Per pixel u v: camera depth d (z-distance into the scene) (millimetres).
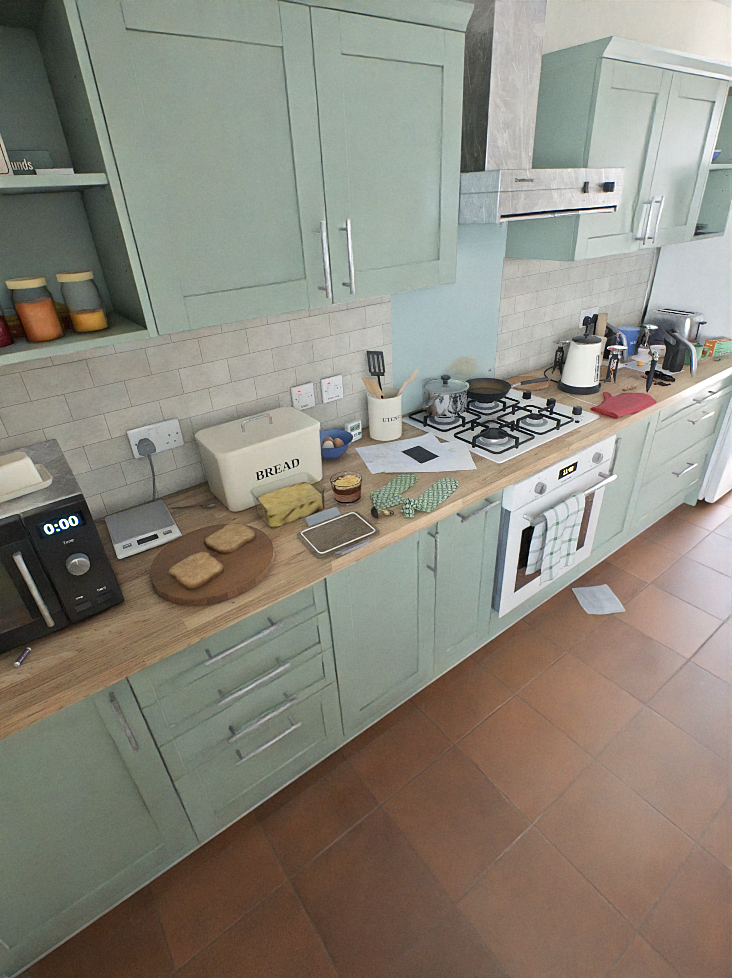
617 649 2090
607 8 1889
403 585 1538
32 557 972
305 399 1725
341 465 1684
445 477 1579
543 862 1439
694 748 1707
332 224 1212
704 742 1724
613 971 1228
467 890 1391
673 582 2424
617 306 2698
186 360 1444
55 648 1033
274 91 1033
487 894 1379
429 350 1999
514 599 1918
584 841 1480
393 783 1657
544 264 2214
